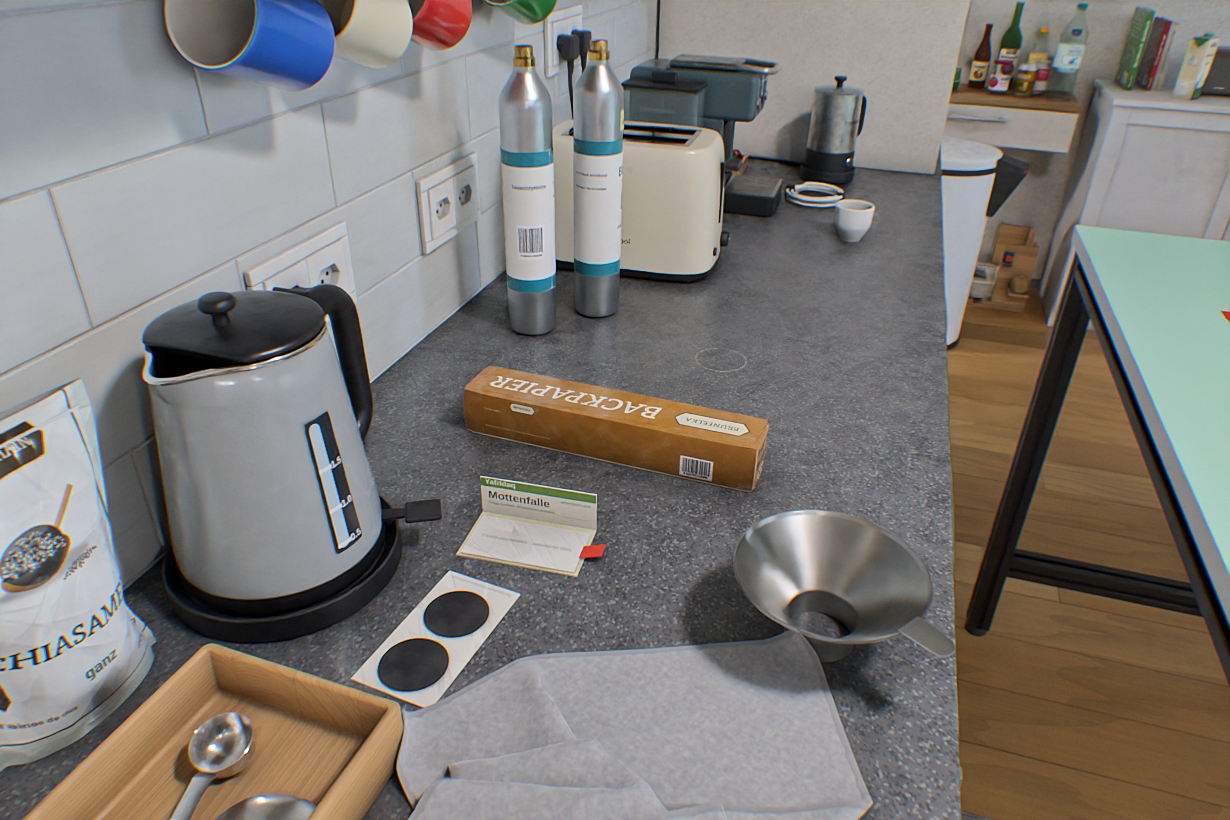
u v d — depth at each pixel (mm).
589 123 1012
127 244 625
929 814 525
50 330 578
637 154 1171
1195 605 1723
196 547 613
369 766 508
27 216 548
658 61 1518
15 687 517
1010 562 1794
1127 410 1075
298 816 506
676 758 554
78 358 602
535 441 865
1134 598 1745
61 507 519
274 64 630
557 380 887
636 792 505
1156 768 1621
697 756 555
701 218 1201
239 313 597
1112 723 1709
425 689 599
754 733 572
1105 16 3138
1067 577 1769
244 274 745
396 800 525
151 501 690
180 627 646
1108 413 2770
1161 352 1068
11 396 559
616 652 631
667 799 528
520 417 857
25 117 536
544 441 861
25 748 537
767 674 616
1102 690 1781
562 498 745
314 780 529
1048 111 3075
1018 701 1752
